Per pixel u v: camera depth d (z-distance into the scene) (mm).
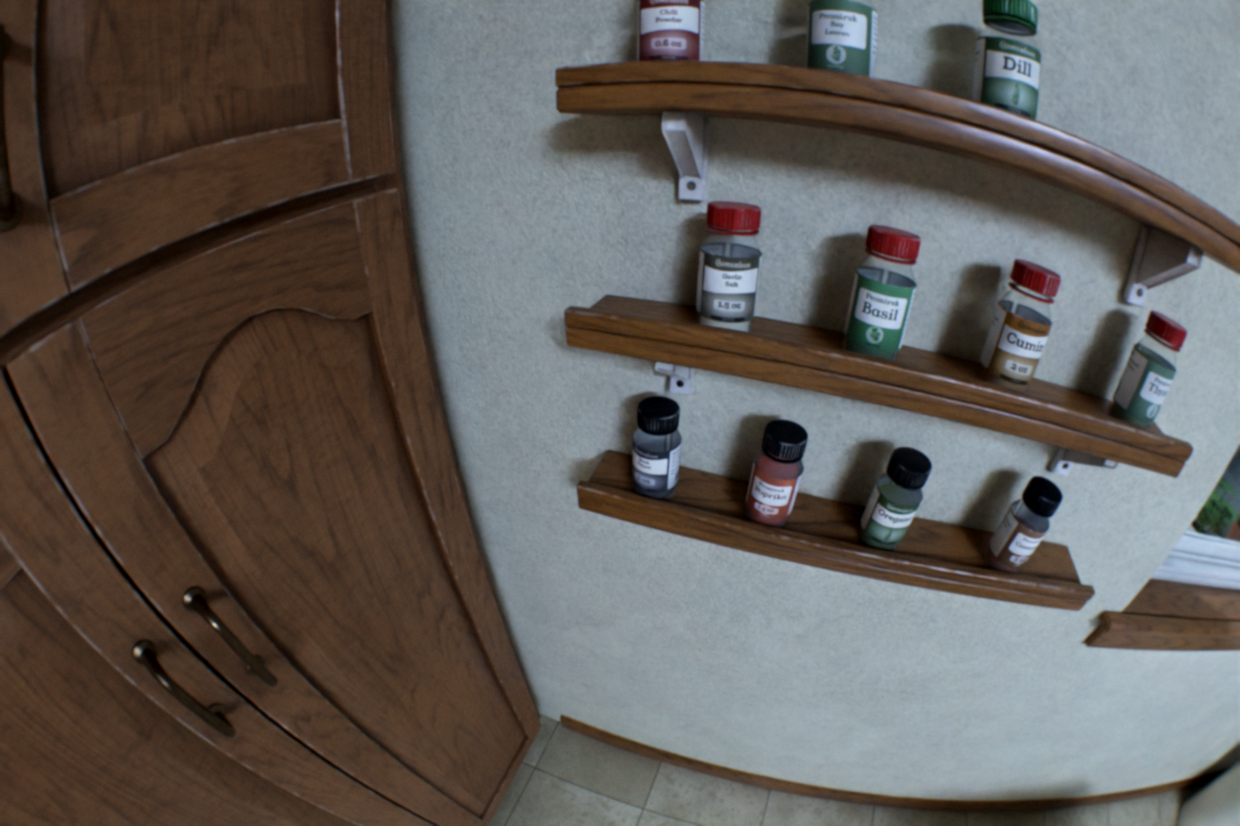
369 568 436
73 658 137
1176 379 244
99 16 81
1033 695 506
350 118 298
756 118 277
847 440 423
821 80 215
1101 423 237
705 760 983
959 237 294
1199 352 220
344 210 325
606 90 260
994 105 192
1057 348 297
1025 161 188
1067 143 169
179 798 190
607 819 916
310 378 336
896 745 692
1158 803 497
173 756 198
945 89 241
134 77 126
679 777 1012
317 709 363
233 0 160
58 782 88
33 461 122
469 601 637
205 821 207
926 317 337
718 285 323
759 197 341
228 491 272
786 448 376
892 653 556
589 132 357
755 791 964
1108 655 413
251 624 293
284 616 332
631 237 397
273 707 309
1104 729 487
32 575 116
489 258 458
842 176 308
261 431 297
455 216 445
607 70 252
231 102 200
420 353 461
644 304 409
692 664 728
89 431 160
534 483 615
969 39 212
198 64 163
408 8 330
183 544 233
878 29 237
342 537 396
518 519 672
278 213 283
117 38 101
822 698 668
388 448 446
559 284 447
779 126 306
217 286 236
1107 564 360
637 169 362
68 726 115
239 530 284
